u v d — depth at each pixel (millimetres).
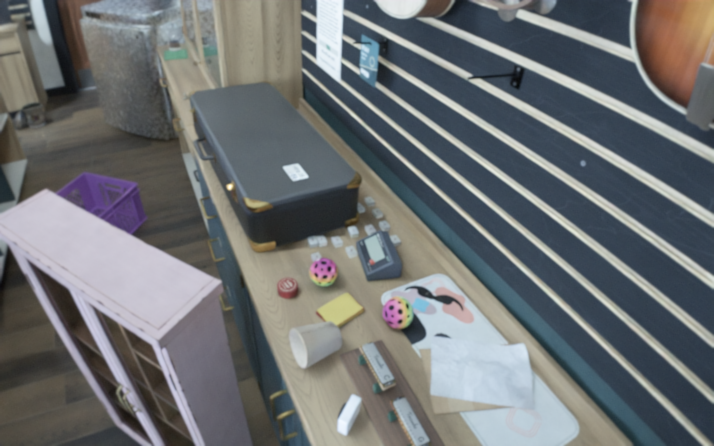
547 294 836
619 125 621
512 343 943
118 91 3125
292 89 1815
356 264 1115
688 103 437
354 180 1150
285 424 1136
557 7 665
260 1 1552
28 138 3253
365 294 1034
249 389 1720
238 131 1334
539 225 815
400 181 1294
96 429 1518
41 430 1481
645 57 469
